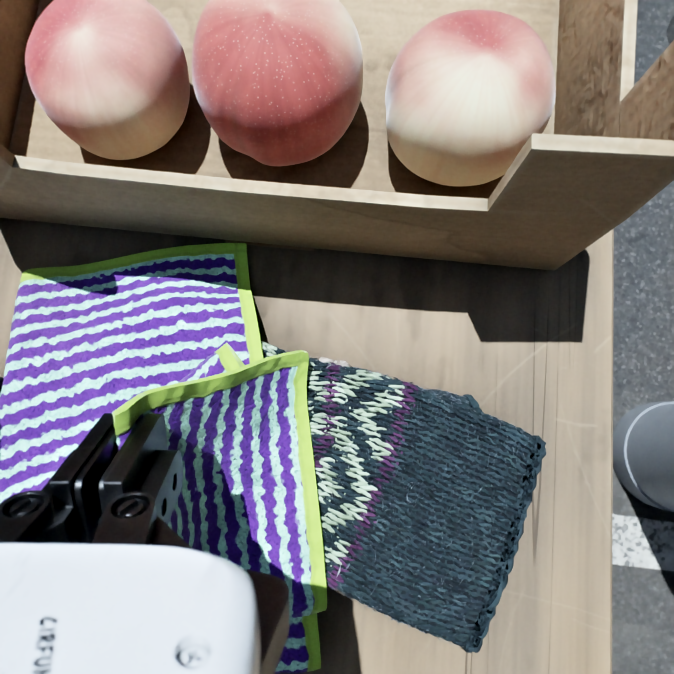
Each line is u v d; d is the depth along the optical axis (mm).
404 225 222
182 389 184
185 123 275
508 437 233
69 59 213
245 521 229
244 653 83
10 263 274
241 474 227
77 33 213
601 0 233
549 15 282
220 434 213
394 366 264
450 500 232
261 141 226
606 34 225
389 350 265
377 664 243
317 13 210
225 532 227
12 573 91
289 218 227
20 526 122
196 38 218
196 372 226
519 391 261
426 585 228
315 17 209
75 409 240
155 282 261
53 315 254
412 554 231
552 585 247
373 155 271
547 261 253
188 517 208
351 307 269
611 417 259
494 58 206
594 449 257
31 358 241
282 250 274
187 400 188
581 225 209
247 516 230
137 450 149
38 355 242
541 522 252
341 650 244
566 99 261
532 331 266
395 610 228
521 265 263
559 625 244
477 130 212
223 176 270
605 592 246
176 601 87
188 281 262
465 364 264
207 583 91
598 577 247
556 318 267
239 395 211
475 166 226
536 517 252
